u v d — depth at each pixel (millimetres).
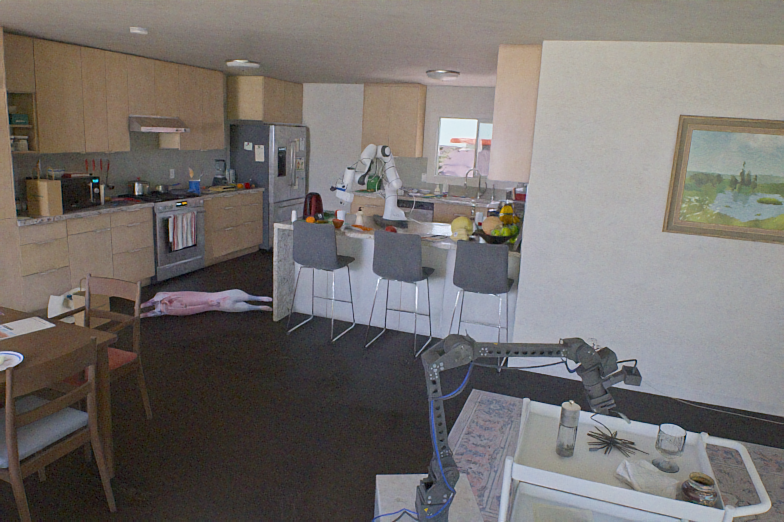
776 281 3508
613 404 1625
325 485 2715
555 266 4001
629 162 3694
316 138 8412
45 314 4753
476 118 7552
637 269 3804
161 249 5840
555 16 2994
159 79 5940
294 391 3686
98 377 2503
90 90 5132
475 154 7659
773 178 3369
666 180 3633
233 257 7306
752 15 2626
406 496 1735
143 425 3151
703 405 3759
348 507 2562
